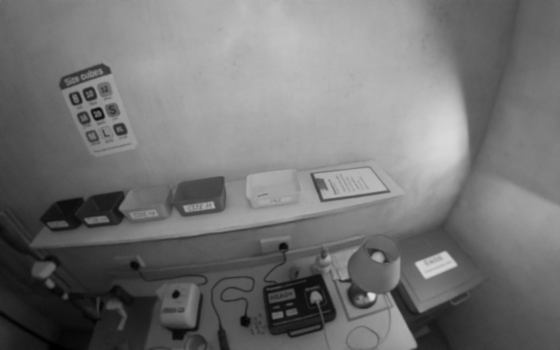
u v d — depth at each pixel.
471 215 1.046
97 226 0.603
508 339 0.730
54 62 0.465
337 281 0.976
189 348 0.678
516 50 0.637
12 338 0.886
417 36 0.613
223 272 1.063
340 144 0.799
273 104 0.678
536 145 0.639
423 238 1.146
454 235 1.187
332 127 0.755
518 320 0.696
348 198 0.663
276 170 0.814
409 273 0.973
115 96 0.565
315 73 0.644
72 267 0.939
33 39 0.410
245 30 0.546
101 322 0.776
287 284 0.898
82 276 0.991
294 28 0.563
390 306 0.830
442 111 0.792
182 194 0.688
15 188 0.634
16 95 0.472
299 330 0.794
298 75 0.640
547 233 0.604
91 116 0.577
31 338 1.041
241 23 0.534
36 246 0.528
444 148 0.905
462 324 1.075
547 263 0.593
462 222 1.117
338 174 0.775
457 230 1.160
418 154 0.894
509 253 0.794
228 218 0.628
